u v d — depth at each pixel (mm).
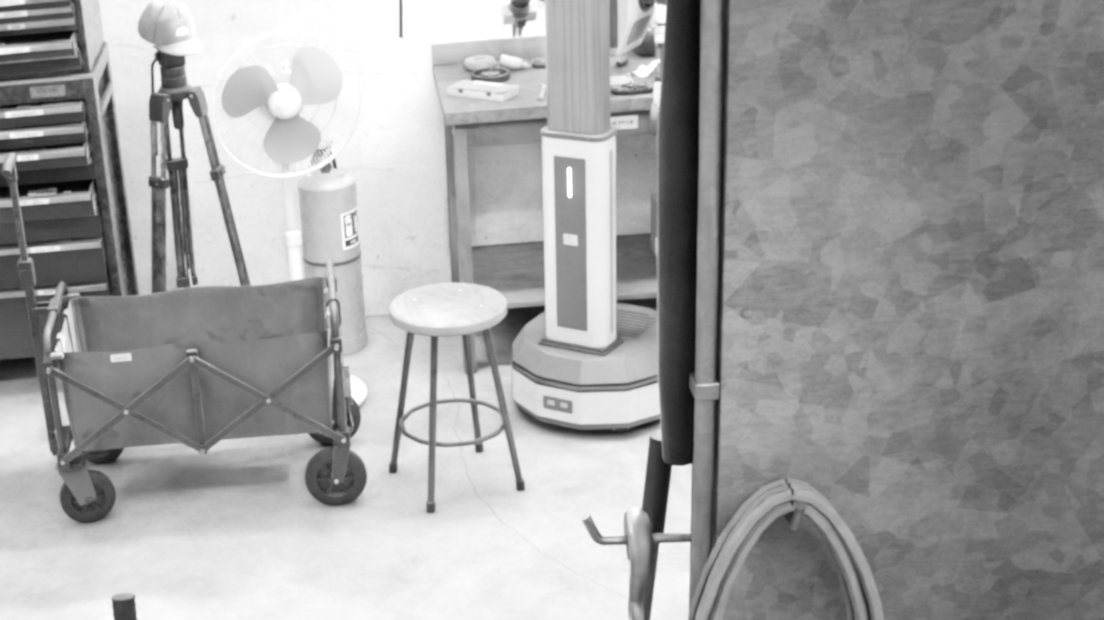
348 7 5957
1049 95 1398
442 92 5695
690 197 1484
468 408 5668
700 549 1595
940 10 1371
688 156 1468
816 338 1496
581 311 5305
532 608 4559
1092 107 1401
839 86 1400
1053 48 1381
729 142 1423
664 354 1553
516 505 5061
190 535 5080
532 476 5211
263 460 5469
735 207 1447
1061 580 1594
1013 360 1500
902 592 1604
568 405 5354
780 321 1490
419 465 5341
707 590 1532
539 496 5096
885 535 1578
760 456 1547
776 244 1460
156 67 6065
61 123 5827
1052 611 1608
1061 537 1574
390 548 4906
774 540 1583
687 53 1432
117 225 6095
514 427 5514
